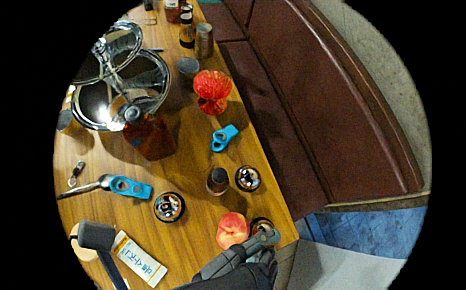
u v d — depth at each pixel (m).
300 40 0.643
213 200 0.475
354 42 0.521
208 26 0.517
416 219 1.521
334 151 0.684
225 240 0.385
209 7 1.096
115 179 0.386
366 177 0.575
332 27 0.556
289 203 0.802
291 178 0.841
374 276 0.554
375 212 1.418
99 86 0.411
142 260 0.385
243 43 1.041
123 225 0.409
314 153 0.804
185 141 0.506
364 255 0.647
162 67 0.452
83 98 0.393
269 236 0.228
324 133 0.705
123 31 0.329
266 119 0.908
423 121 0.398
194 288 0.143
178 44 0.606
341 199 0.725
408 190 0.456
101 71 0.292
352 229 1.324
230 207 0.479
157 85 0.447
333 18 0.549
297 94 0.780
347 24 0.511
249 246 0.206
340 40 0.537
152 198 0.444
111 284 0.360
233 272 0.166
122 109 0.408
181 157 0.491
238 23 1.108
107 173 0.424
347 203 0.814
